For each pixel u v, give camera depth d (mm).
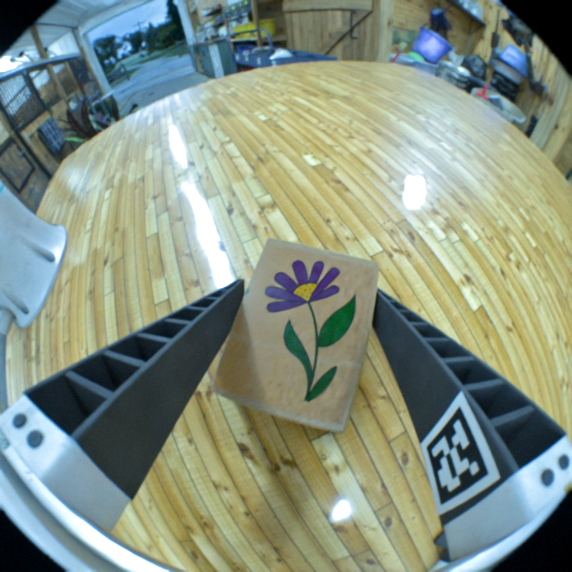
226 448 109
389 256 154
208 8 2177
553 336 100
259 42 1506
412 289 141
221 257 166
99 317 153
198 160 230
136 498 88
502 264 140
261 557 69
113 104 498
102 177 259
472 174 194
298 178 197
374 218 170
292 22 1263
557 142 298
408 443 99
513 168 207
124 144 303
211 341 89
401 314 87
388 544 64
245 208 186
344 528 77
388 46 914
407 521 71
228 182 204
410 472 89
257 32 1384
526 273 133
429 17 1046
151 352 63
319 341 108
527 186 188
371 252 156
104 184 247
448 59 1754
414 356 67
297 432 111
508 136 269
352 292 118
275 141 232
